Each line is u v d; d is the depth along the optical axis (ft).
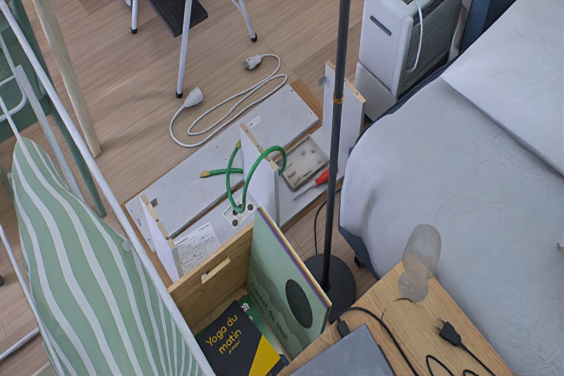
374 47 6.234
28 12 8.220
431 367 4.135
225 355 5.519
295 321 5.275
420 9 5.663
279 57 7.693
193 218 6.424
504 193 4.809
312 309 4.933
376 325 4.298
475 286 4.381
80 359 2.558
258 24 8.013
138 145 7.007
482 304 4.349
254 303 5.921
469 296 4.393
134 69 7.633
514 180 4.852
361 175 5.034
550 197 4.760
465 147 5.042
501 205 4.748
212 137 7.047
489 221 4.638
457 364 4.142
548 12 5.166
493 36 5.119
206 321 5.835
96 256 2.713
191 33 7.949
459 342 4.181
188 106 7.207
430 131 5.122
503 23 5.153
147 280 2.809
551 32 5.016
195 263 6.126
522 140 4.929
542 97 4.763
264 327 5.728
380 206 4.918
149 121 7.190
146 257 2.730
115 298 2.592
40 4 5.407
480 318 4.340
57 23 5.630
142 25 8.045
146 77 7.558
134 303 2.633
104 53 7.789
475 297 4.371
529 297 4.287
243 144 6.057
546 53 4.874
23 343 5.751
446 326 4.237
